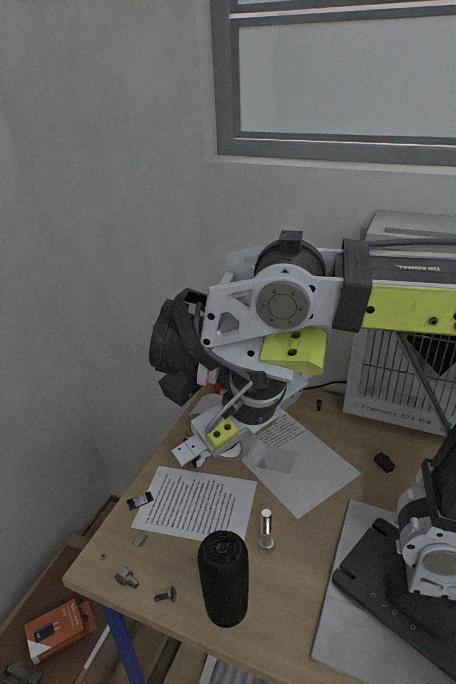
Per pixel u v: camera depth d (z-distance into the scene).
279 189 0.791
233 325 0.418
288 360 0.387
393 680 0.521
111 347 1.186
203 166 0.824
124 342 1.156
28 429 1.165
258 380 0.382
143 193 0.904
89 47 0.793
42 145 0.939
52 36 0.809
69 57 0.817
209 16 0.740
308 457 0.816
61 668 1.035
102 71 0.806
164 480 0.785
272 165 0.774
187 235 0.915
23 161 0.981
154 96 0.793
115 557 0.670
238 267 0.423
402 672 0.527
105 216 0.971
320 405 0.904
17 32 0.831
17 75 0.877
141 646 1.178
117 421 1.350
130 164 0.881
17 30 0.829
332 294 0.349
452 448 0.467
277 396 0.453
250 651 0.561
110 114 0.843
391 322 0.346
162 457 0.829
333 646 0.552
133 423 1.324
